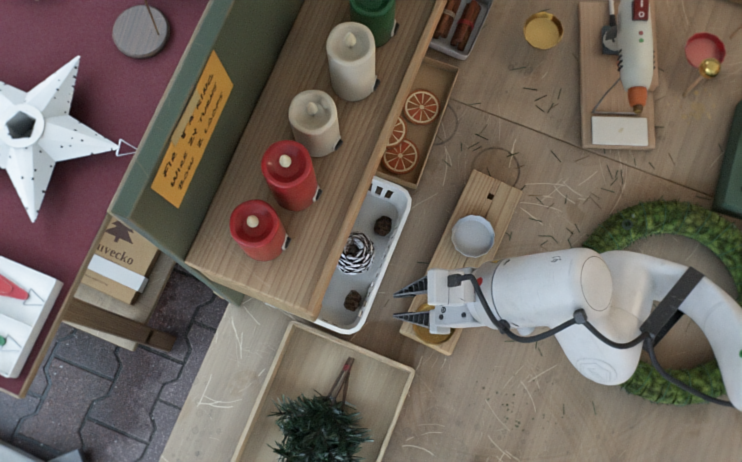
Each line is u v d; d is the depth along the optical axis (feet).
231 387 3.909
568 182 4.125
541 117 4.203
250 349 3.949
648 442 3.840
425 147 4.157
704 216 3.910
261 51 2.777
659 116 4.201
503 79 4.251
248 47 2.627
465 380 3.909
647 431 3.851
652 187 4.117
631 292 2.794
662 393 3.741
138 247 5.797
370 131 2.921
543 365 3.923
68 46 4.308
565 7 4.340
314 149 2.809
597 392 3.893
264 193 2.872
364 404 3.867
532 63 4.270
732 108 4.208
